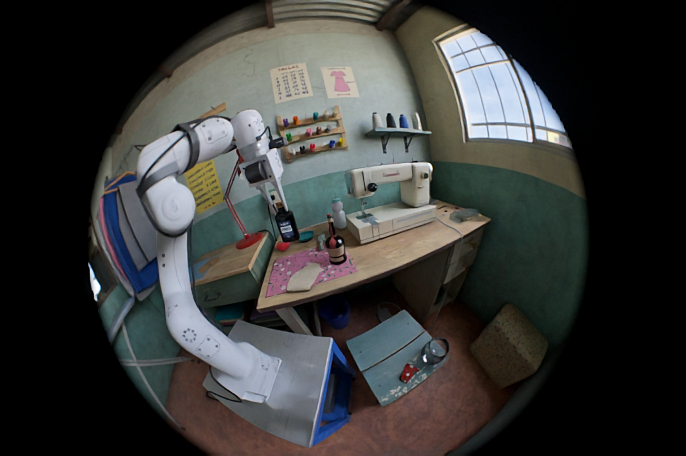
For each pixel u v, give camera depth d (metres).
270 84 0.424
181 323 0.106
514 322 0.282
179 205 0.117
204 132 0.124
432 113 0.602
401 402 0.406
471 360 0.438
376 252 0.472
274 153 0.297
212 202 0.622
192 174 0.507
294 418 0.139
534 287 0.240
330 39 0.301
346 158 0.728
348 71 0.466
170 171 0.095
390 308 1.021
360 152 0.727
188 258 0.696
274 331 0.365
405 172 0.485
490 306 0.556
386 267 0.396
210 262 0.563
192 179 0.519
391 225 0.518
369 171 0.451
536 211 0.220
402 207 0.597
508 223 0.406
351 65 0.445
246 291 0.518
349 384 0.463
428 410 0.301
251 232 0.771
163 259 0.147
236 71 0.297
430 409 0.301
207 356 0.127
